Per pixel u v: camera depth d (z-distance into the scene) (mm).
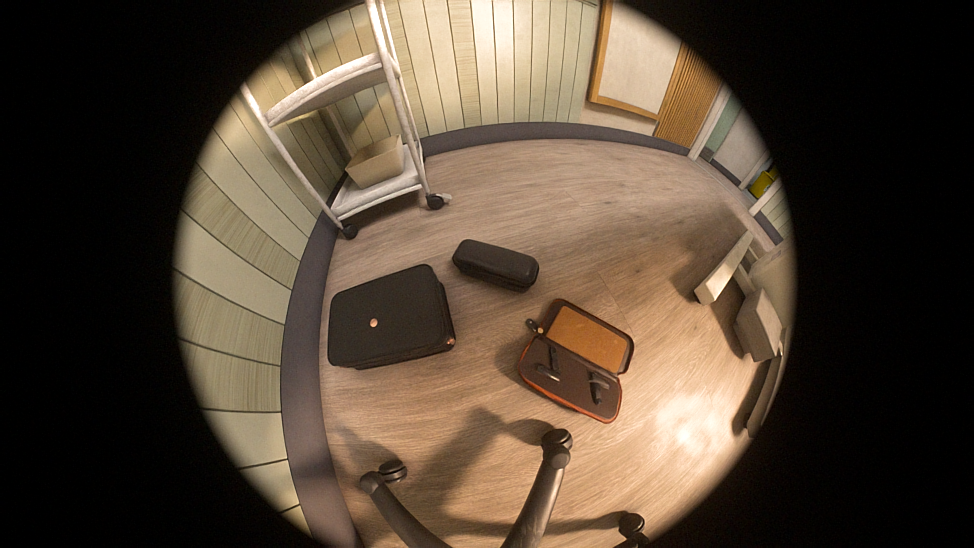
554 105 691
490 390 294
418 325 282
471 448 239
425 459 227
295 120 275
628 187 600
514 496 182
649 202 548
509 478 204
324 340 351
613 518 114
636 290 366
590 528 113
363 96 433
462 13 236
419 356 328
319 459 174
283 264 282
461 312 375
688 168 870
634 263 405
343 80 166
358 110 475
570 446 197
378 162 460
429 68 429
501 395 288
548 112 727
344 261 479
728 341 241
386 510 112
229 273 136
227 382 85
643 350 294
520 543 78
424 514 159
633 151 876
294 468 114
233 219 143
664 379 252
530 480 198
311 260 392
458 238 480
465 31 312
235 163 121
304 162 360
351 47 232
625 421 229
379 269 449
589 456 207
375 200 457
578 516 137
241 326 146
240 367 119
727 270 284
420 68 418
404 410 277
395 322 285
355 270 455
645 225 478
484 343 340
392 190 462
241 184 150
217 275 110
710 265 377
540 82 568
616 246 437
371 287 326
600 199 548
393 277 335
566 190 575
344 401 278
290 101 141
